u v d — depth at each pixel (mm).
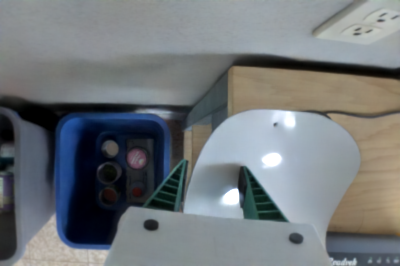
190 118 883
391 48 329
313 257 114
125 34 320
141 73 506
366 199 385
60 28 294
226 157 238
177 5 251
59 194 816
